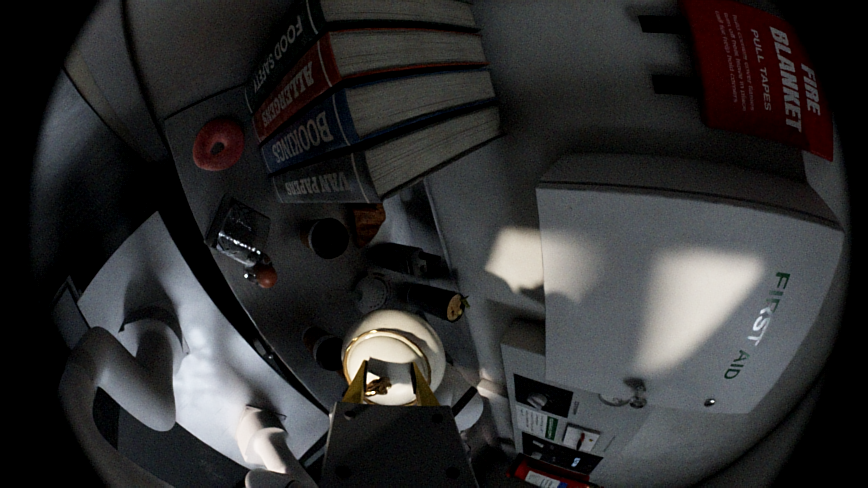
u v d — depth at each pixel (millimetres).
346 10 180
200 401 372
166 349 262
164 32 88
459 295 651
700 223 178
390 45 225
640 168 261
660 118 260
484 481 1292
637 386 310
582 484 722
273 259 443
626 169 268
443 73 281
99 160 147
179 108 260
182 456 647
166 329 292
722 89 152
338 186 268
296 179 332
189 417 337
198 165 305
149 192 623
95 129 92
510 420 978
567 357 381
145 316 263
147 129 210
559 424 615
